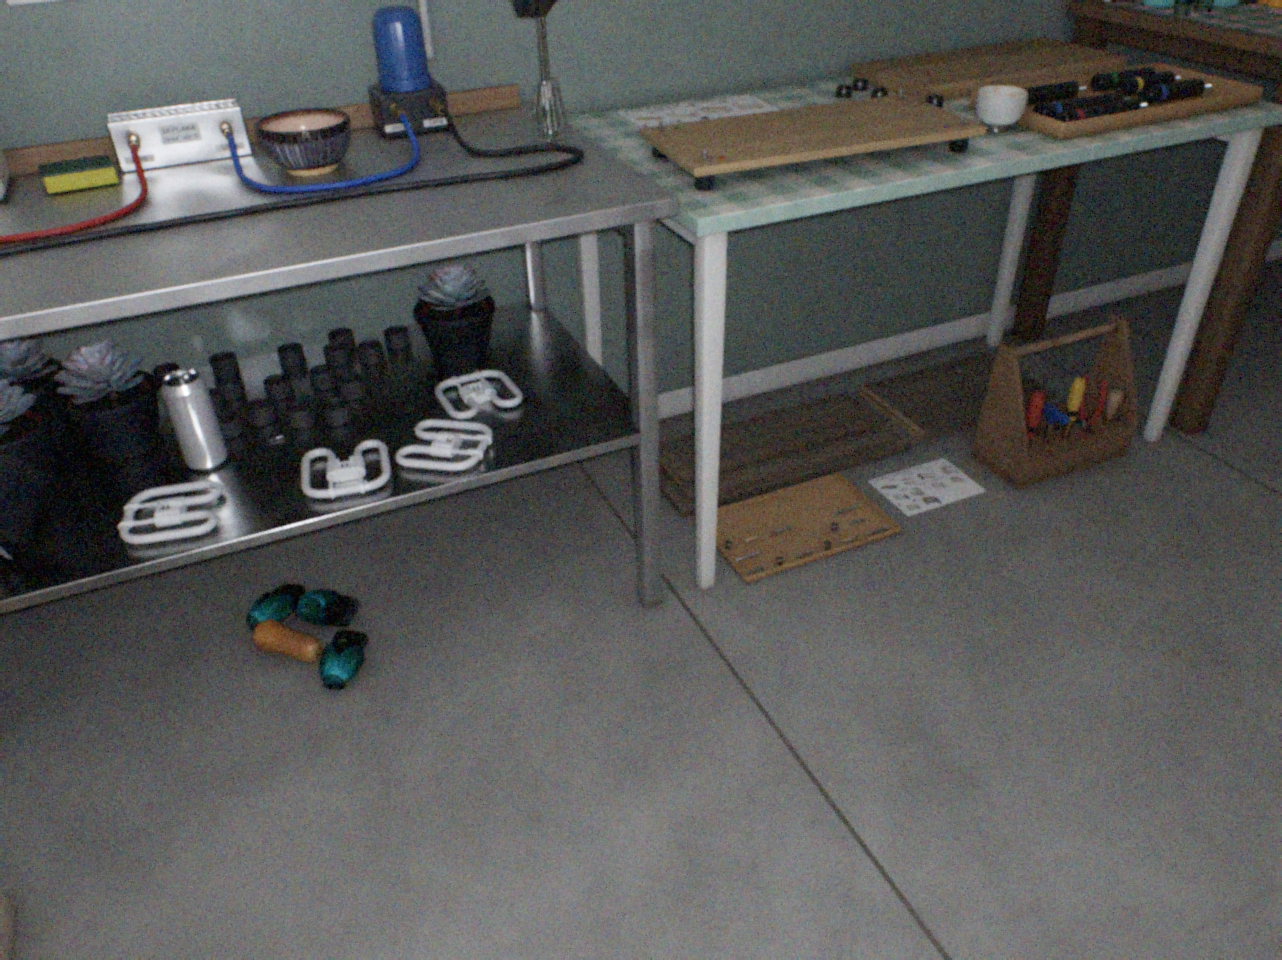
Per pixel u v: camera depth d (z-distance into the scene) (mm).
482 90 1848
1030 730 1642
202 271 1264
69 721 1707
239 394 1805
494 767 1605
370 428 1709
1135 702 1686
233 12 1667
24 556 1439
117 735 1679
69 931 1388
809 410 2436
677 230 1645
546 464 1625
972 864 1441
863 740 1633
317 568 2032
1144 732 1633
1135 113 1815
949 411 2420
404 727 1679
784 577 1975
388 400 1787
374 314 2040
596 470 2303
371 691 1748
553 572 2004
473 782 1582
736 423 2394
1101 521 2100
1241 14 2142
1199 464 2265
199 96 1709
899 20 2201
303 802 1558
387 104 1704
